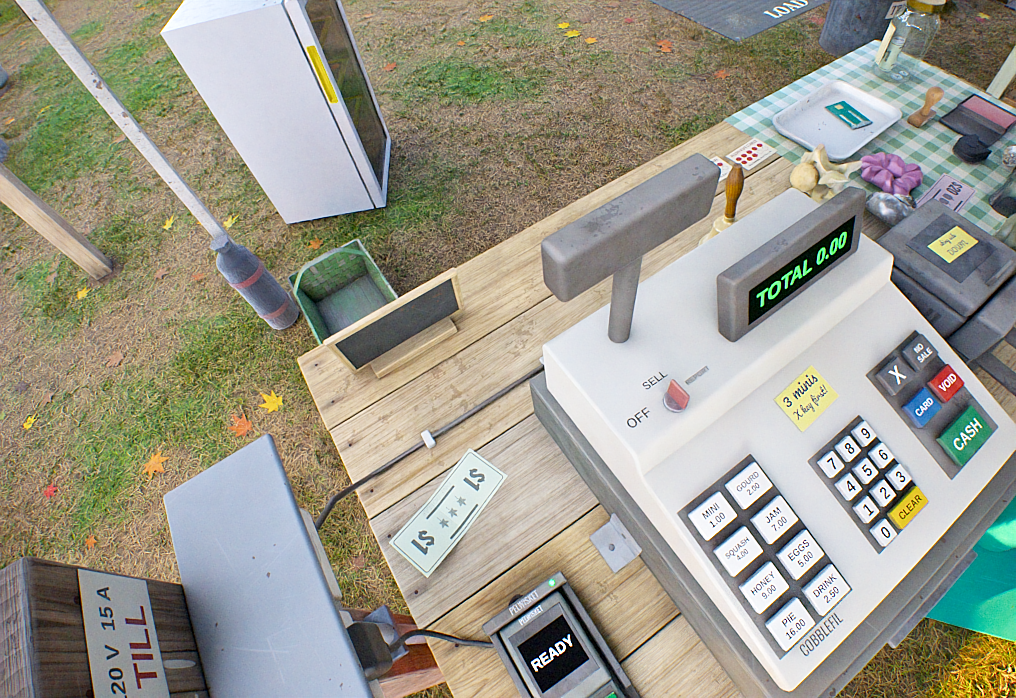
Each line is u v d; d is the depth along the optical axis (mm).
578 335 482
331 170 1868
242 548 310
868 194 819
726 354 453
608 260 339
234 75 1510
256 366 1688
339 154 1812
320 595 290
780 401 457
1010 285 555
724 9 2710
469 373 716
